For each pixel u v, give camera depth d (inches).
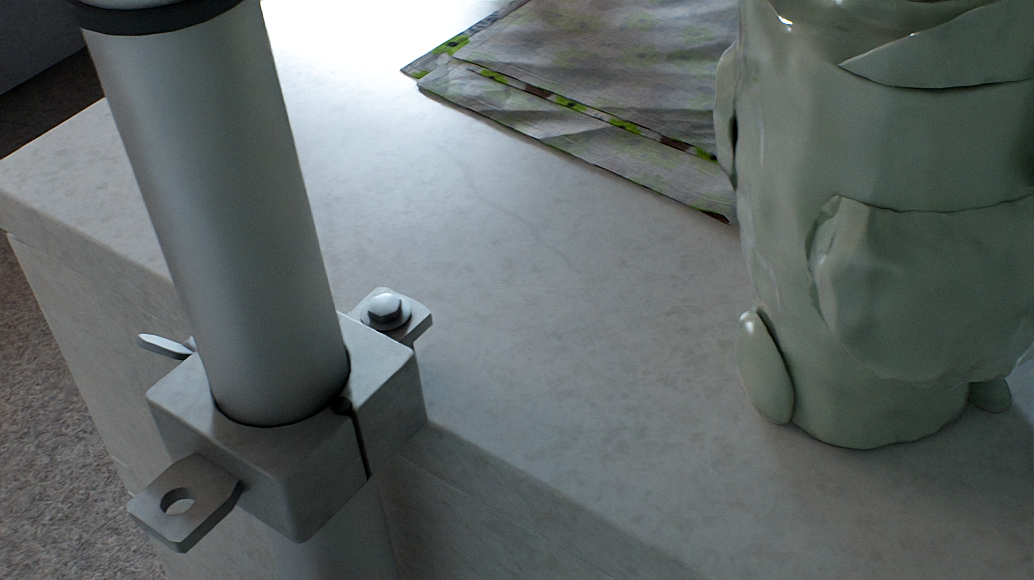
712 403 16.45
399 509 18.90
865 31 12.13
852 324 12.76
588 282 18.49
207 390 15.25
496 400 16.78
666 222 19.44
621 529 15.05
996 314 12.67
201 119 11.72
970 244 12.17
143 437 24.80
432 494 17.83
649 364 17.09
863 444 15.42
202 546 26.84
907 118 11.47
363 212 20.21
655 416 16.35
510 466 15.90
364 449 15.30
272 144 12.46
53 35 65.32
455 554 18.60
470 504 17.24
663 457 15.81
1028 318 12.93
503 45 23.61
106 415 25.48
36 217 21.13
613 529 15.15
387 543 17.72
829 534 14.72
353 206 20.35
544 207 19.96
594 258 18.90
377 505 17.07
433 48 24.06
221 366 14.18
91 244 20.29
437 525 18.37
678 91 21.95
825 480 15.34
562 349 17.44
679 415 16.34
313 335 14.20
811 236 13.09
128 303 20.86
